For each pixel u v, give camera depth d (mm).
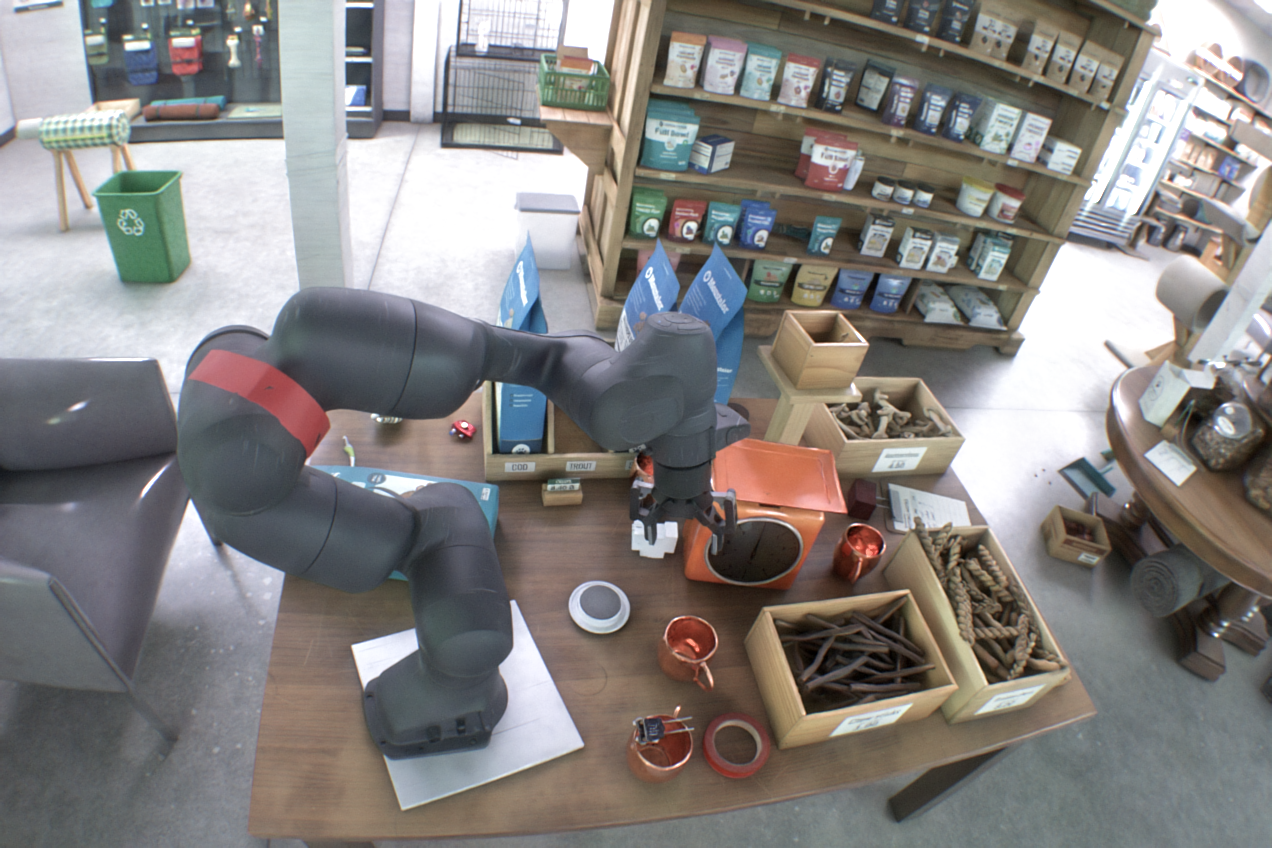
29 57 3790
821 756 1000
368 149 4461
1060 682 1145
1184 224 6857
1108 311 4716
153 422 1467
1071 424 3262
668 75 2463
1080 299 4752
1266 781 1678
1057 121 3132
